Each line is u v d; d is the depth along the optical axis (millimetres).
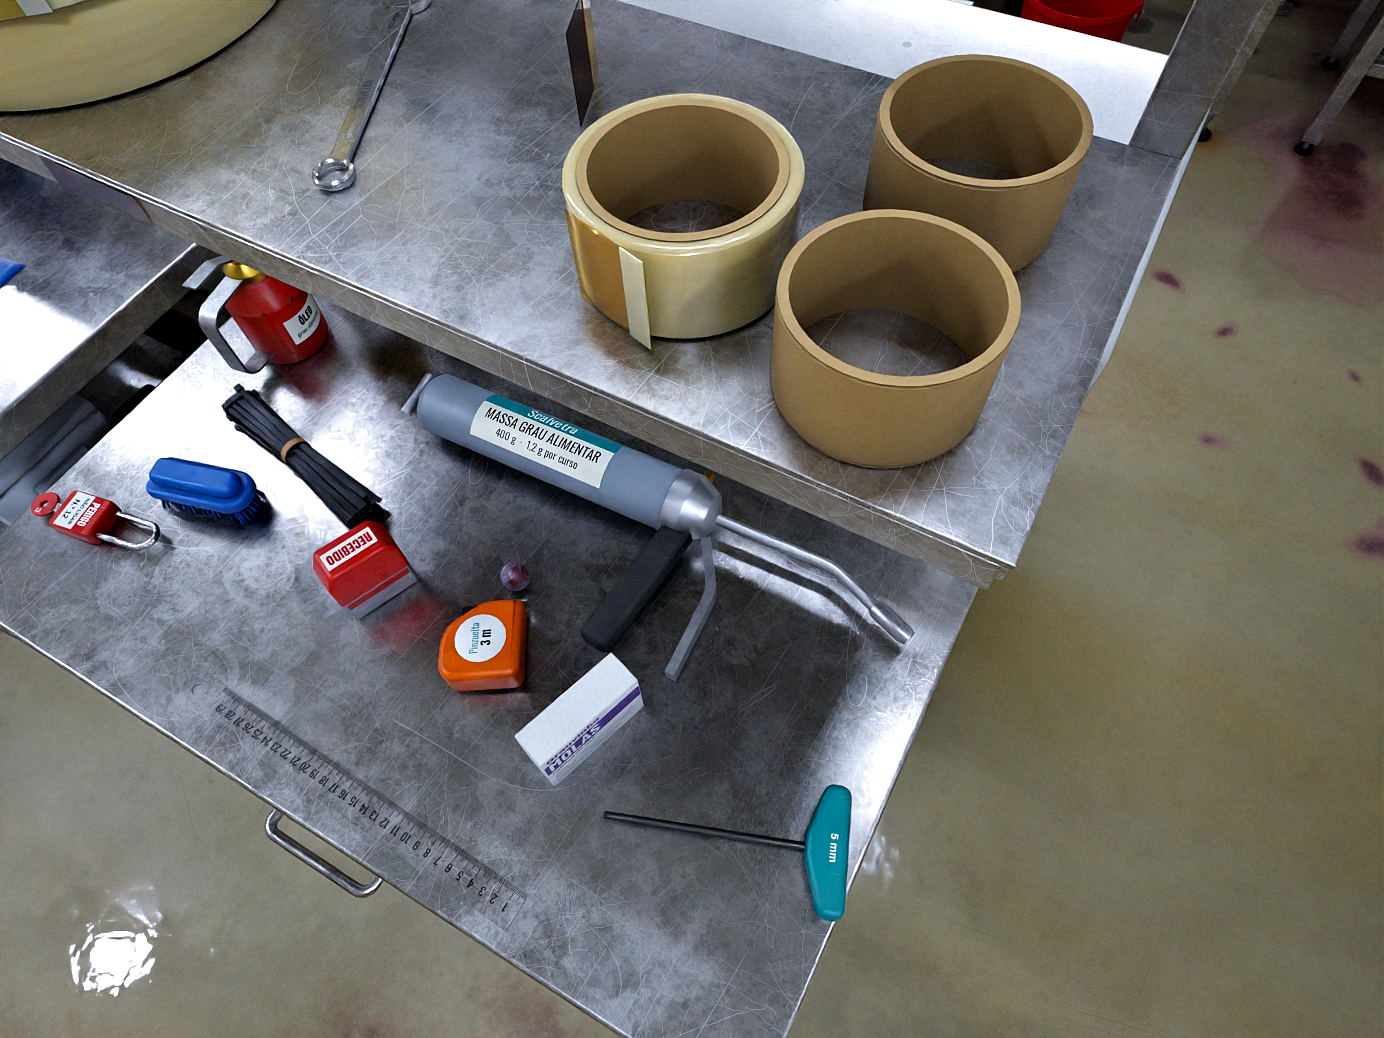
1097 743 1497
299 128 440
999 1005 1307
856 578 722
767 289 353
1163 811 1437
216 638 716
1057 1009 1302
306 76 462
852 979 1331
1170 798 1447
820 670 683
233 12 471
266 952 1381
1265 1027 1281
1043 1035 1286
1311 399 1841
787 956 583
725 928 593
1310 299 1979
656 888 608
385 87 454
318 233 400
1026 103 375
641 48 463
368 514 756
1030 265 374
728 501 764
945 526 312
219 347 794
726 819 629
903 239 332
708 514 706
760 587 721
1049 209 347
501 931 598
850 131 423
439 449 803
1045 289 367
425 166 421
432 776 653
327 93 454
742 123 358
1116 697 1536
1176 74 378
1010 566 304
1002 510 314
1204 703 1525
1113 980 1318
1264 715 1510
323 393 842
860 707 667
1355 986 1302
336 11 492
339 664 700
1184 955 1331
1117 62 1071
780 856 615
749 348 356
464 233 397
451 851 624
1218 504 1722
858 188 402
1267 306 1974
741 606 713
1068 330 355
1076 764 1480
